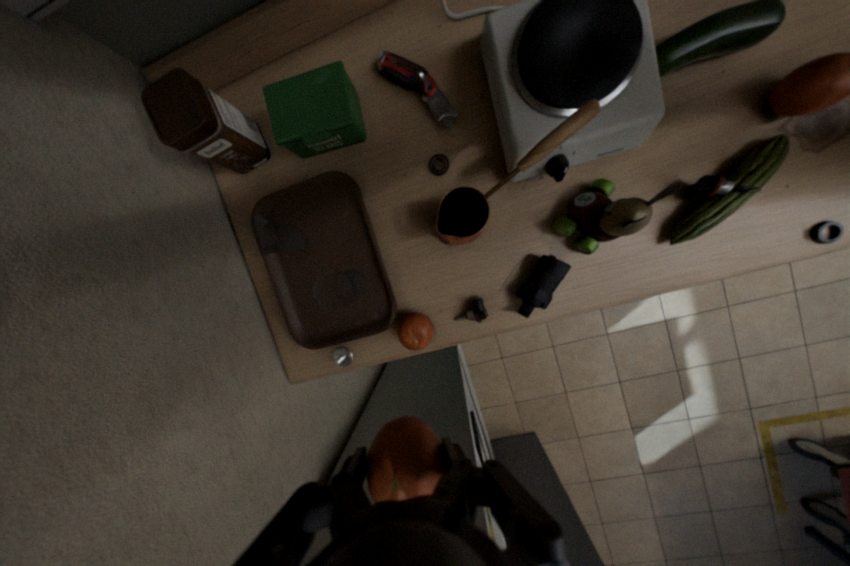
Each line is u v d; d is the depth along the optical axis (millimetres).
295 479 398
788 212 310
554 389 1269
